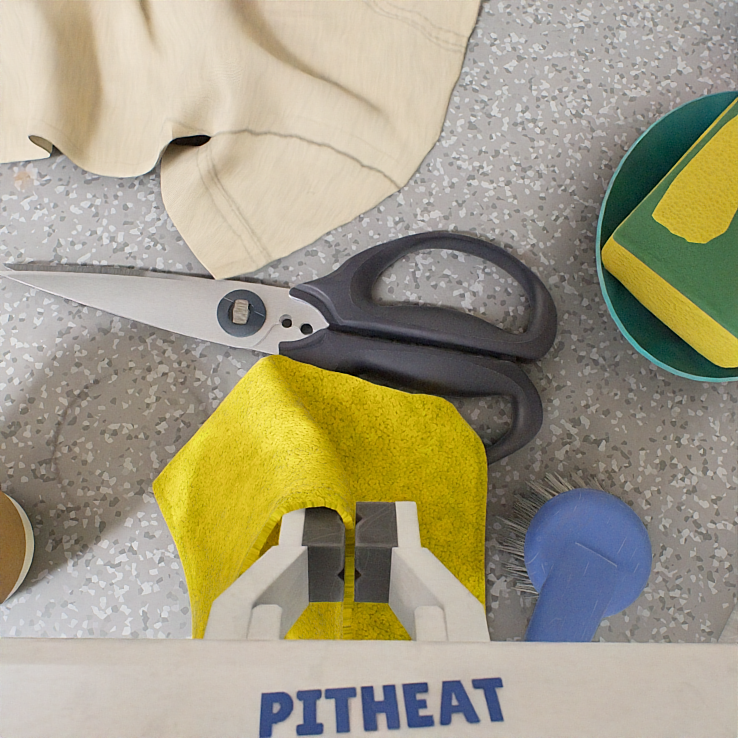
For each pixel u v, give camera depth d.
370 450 0.230
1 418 0.243
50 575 0.233
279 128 0.265
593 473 0.253
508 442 0.242
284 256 0.261
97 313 0.254
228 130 0.251
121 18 0.265
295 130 0.267
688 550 0.249
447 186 0.274
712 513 0.253
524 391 0.246
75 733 0.096
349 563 0.150
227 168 0.260
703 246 0.223
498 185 0.276
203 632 0.181
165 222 0.263
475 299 0.265
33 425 0.243
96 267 0.251
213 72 0.242
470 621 0.125
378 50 0.279
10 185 0.262
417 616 0.125
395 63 0.280
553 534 0.212
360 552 0.144
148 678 0.104
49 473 0.240
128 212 0.263
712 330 0.225
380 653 0.110
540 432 0.255
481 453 0.238
